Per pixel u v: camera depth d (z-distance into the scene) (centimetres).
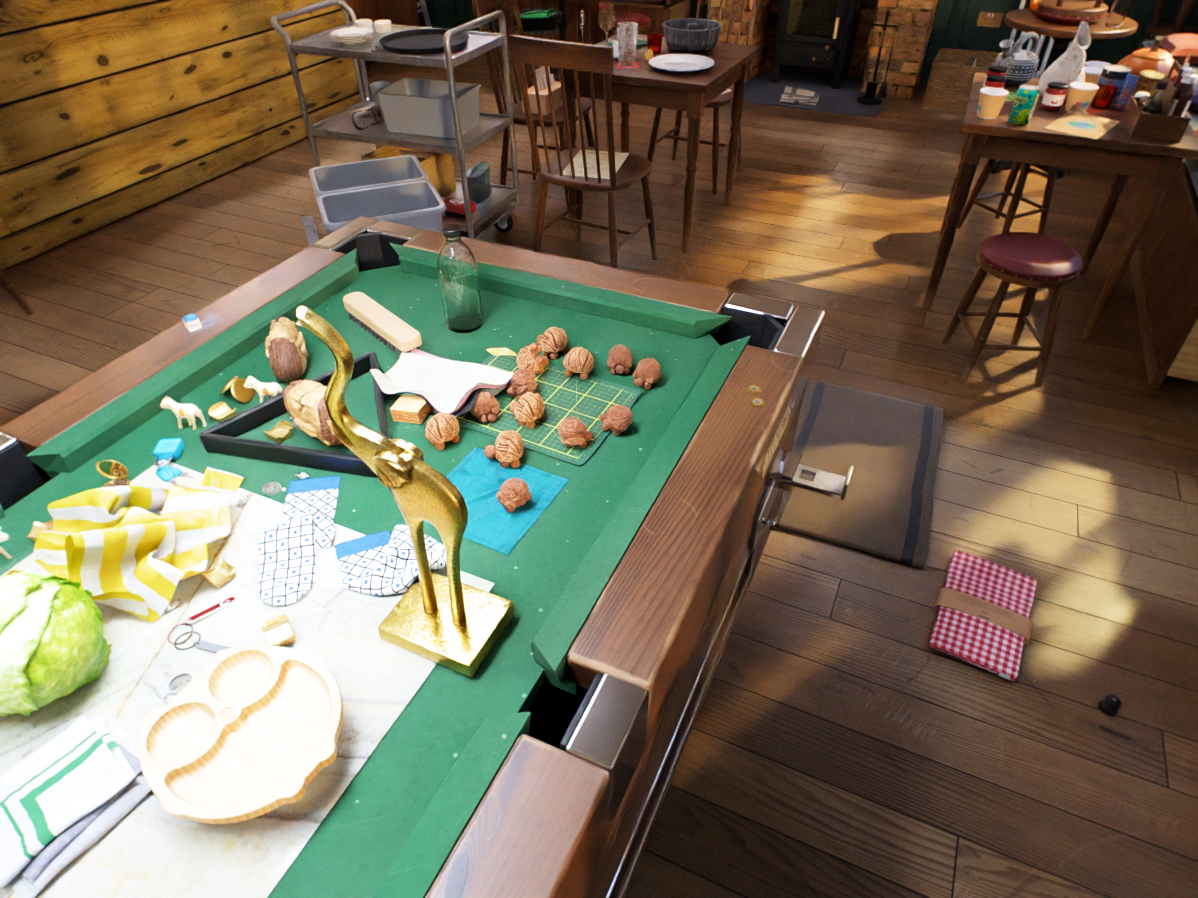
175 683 86.9
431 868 68.4
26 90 325.0
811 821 151.3
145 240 360.8
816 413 251.7
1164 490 223.5
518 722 79.3
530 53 266.7
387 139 309.4
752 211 381.1
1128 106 253.7
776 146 454.3
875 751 162.4
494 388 126.1
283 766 75.7
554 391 130.7
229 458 118.3
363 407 128.2
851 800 154.4
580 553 102.5
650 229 330.3
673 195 397.8
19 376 273.9
